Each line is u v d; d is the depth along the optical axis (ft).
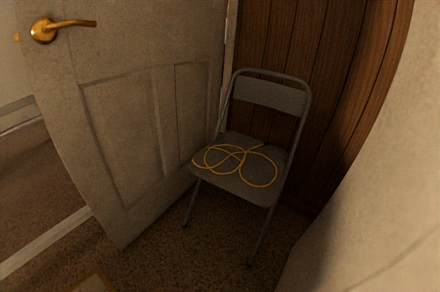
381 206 0.689
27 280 1.608
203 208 3.373
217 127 2.795
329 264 0.961
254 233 2.976
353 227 0.904
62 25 0.841
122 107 1.746
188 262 2.482
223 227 3.053
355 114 2.121
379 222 0.645
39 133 5.062
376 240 0.600
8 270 1.217
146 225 2.826
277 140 3.116
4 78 0.939
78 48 1.143
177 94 2.444
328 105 2.323
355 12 1.582
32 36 0.803
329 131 2.463
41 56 0.919
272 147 2.691
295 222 3.178
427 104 0.507
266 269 2.436
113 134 1.761
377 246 0.569
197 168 2.180
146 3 1.471
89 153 1.569
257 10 2.328
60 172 3.705
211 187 3.850
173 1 1.718
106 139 1.711
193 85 2.643
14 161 3.706
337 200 1.473
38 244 1.641
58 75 1.087
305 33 2.094
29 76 0.893
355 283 0.574
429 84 0.503
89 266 2.155
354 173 1.309
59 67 1.071
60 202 3.009
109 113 1.636
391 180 0.685
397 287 0.325
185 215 3.207
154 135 2.330
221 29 2.674
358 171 1.231
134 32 1.515
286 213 3.357
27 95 1.180
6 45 0.851
